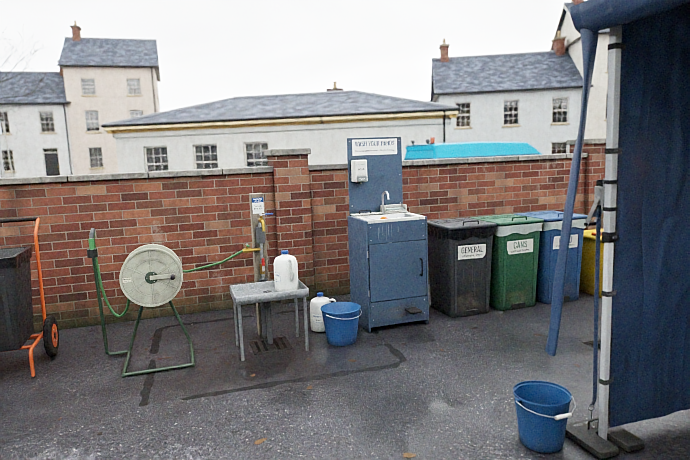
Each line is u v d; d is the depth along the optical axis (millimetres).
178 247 4655
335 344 3821
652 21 2272
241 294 3771
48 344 3688
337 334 3792
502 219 4533
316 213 5011
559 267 2355
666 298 2502
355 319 3815
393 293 4081
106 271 4494
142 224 4539
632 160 2335
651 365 2525
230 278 4831
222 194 4718
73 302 4443
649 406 2545
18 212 4236
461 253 4273
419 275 4133
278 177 4800
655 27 2282
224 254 4787
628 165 2326
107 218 4447
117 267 4518
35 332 4380
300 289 3660
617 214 2338
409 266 4096
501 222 4352
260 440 2577
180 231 4644
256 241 3968
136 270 3453
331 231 5079
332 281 5144
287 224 4878
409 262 4092
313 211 4999
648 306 2469
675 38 2337
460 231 4222
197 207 4664
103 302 4516
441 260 4396
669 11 2287
